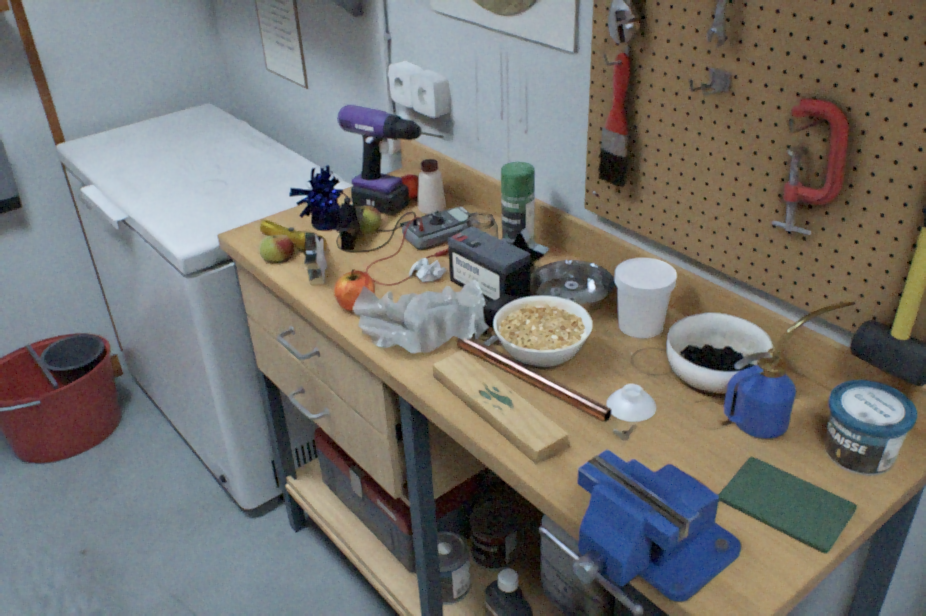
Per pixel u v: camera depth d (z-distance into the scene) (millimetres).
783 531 1110
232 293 2022
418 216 1879
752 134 1270
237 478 2287
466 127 1853
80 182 2396
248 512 2400
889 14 1053
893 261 1171
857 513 1136
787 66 1185
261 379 2052
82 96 2498
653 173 1451
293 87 2415
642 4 1337
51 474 2555
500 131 1767
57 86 2444
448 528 1986
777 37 1180
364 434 1644
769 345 1355
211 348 2052
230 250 1816
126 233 2204
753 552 1090
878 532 1318
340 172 2387
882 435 1137
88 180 2293
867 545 1423
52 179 2541
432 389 1384
